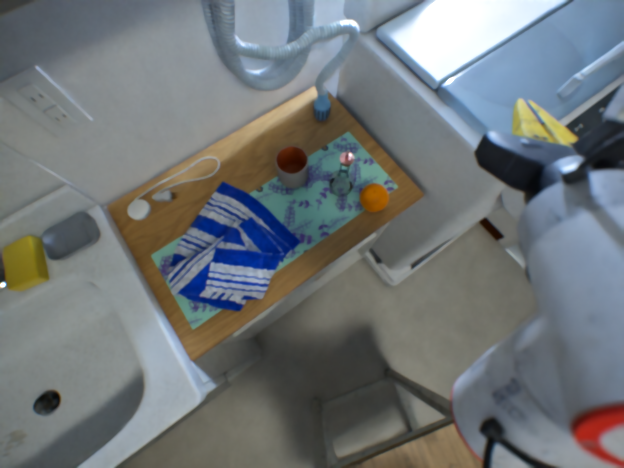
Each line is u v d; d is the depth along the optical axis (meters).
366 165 0.768
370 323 1.413
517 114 0.309
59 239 0.663
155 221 0.723
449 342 1.386
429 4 0.635
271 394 1.321
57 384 0.716
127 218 0.726
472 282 1.472
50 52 0.436
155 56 0.530
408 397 1.316
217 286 0.632
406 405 1.187
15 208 0.598
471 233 1.551
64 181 0.616
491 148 0.241
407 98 0.618
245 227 0.674
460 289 1.462
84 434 0.680
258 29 0.610
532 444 0.170
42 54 0.432
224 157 0.778
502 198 0.565
